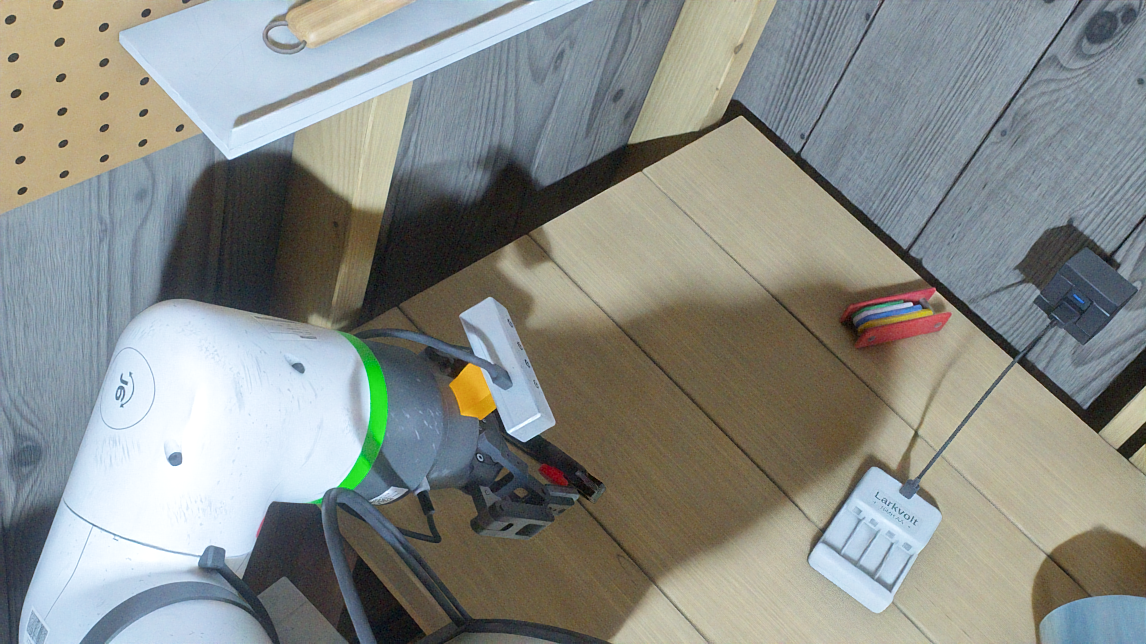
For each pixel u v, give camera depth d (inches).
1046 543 52.38
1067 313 52.57
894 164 61.77
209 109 30.59
